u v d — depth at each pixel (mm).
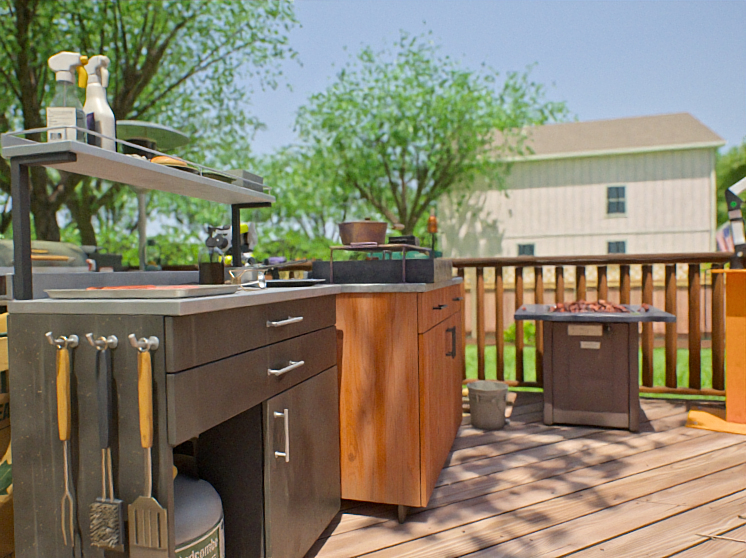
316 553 1690
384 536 1790
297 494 1537
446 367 2343
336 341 1867
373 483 1901
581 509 1963
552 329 2971
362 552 1692
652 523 1857
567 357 2948
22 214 1116
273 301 1366
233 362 1214
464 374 3882
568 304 3196
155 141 4267
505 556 1653
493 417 2936
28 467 1118
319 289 1667
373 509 1993
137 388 1032
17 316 1116
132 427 1038
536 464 2415
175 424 1014
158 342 1014
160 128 4290
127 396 1040
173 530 1033
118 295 1076
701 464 2381
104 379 1012
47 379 1097
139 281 1487
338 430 1873
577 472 2314
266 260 2912
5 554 1202
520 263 3734
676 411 3243
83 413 1072
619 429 2907
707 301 9882
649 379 3521
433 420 2009
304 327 1602
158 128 4300
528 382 3761
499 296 3788
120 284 1418
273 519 1392
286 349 1481
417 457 1852
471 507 1994
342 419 1929
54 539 1103
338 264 1954
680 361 8079
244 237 2583
